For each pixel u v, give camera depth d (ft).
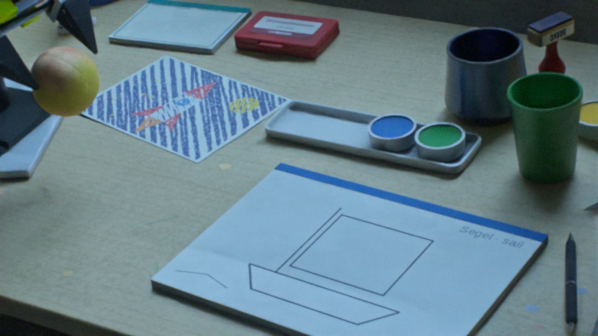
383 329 3.710
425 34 5.184
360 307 3.803
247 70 5.127
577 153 4.364
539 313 3.727
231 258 4.078
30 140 4.825
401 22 5.294
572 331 3.647
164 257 4.178
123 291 4.059
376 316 3.761
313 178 4.386
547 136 4.121
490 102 4.483
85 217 4.424
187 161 4.633
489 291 3.788
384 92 4.854
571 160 4.213
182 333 3.856
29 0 4.488
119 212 4.422
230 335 3.820
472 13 5.769
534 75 4.245
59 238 4.341
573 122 4.126
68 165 4.713
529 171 4.235
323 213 4.214
